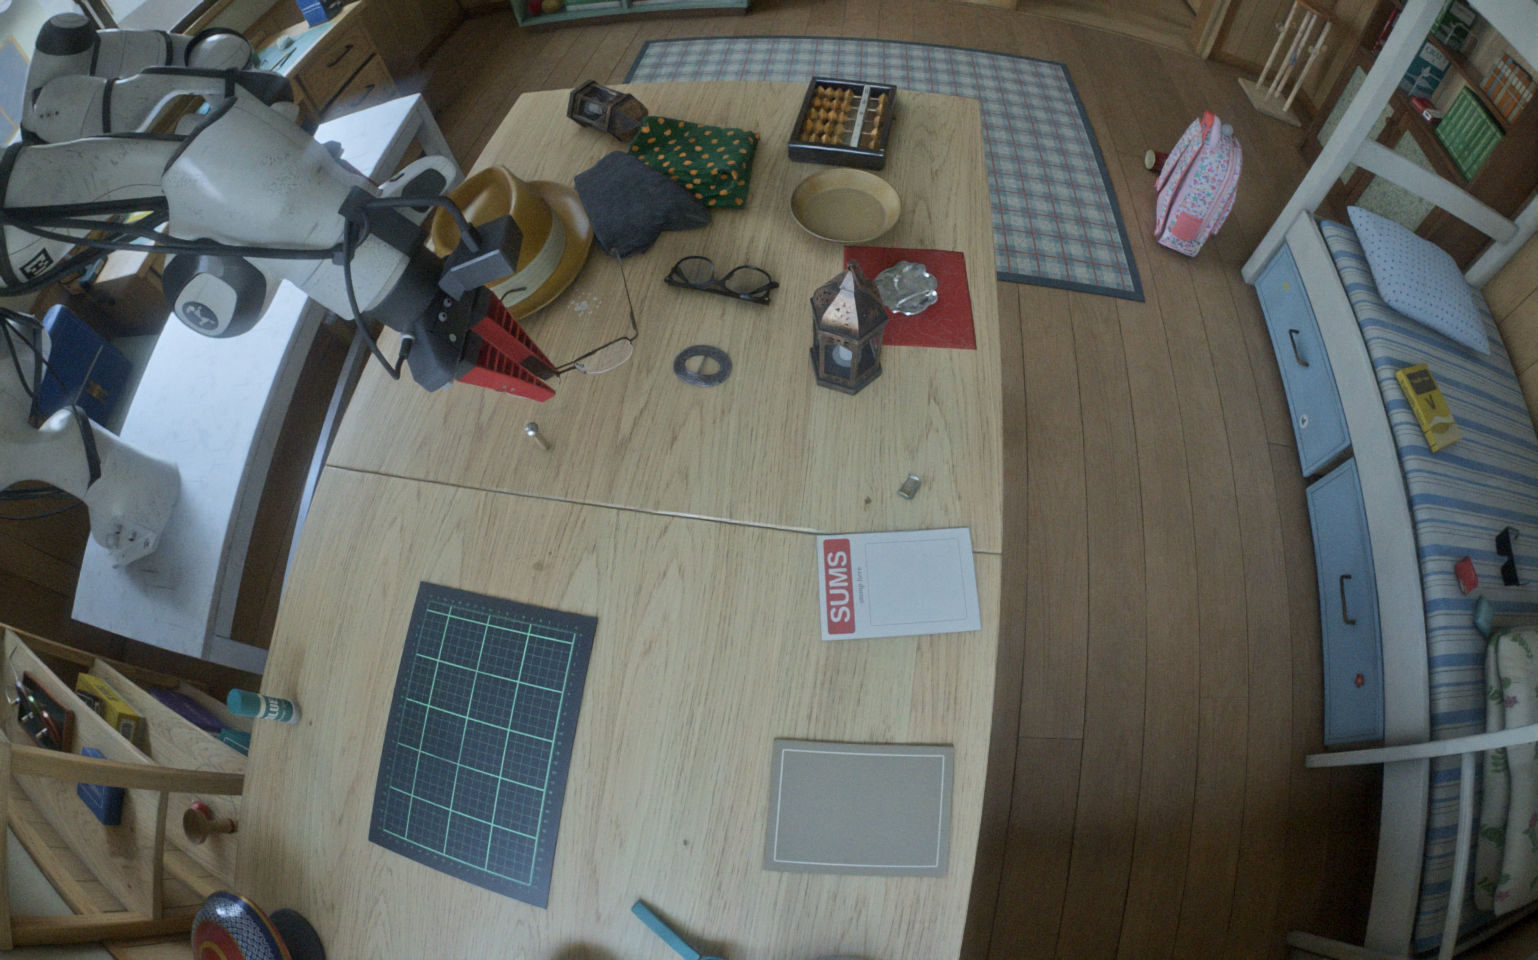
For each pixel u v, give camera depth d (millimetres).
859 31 2265
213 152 235
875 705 562
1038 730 1213
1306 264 1324
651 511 651
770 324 733
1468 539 865
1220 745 1150
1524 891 422
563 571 629
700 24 2359
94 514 567
